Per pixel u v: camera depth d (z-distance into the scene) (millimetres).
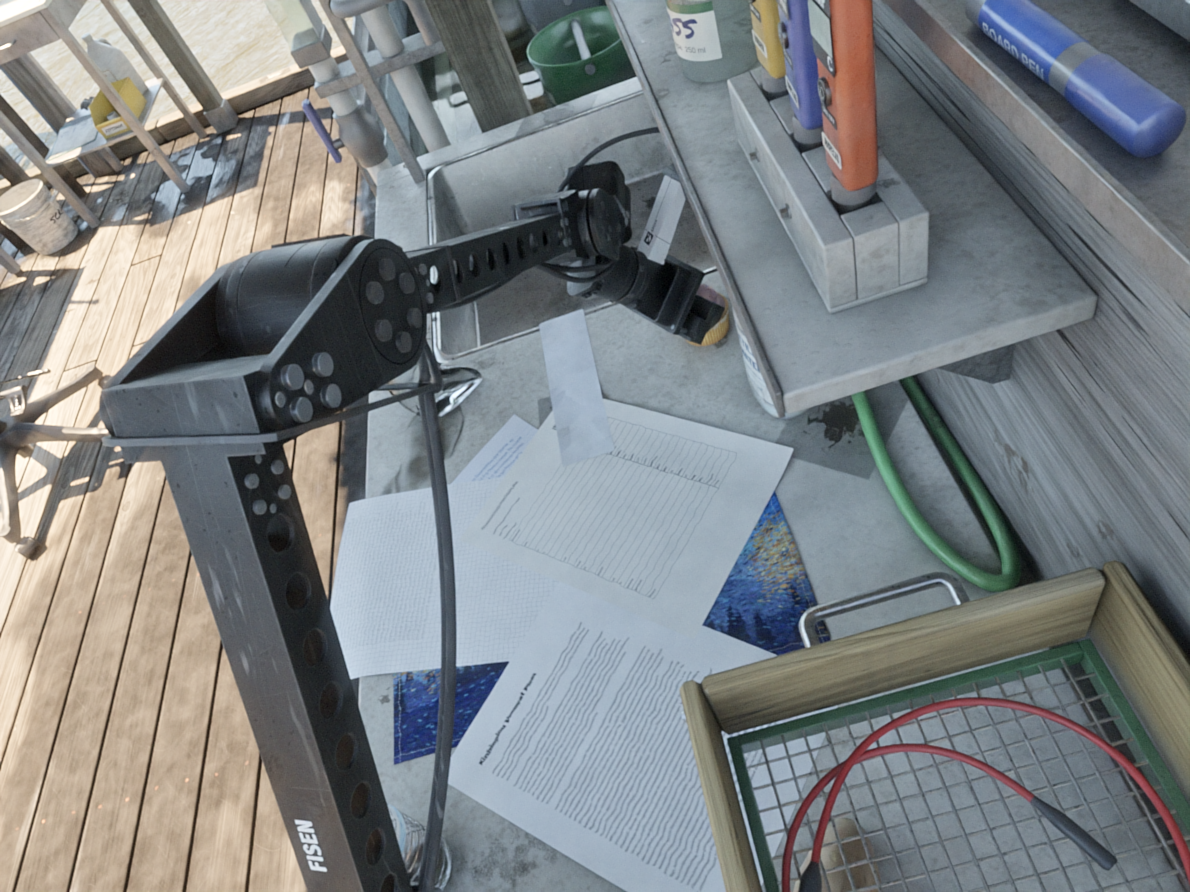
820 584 722
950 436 785
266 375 304
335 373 341
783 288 523
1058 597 494
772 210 572
